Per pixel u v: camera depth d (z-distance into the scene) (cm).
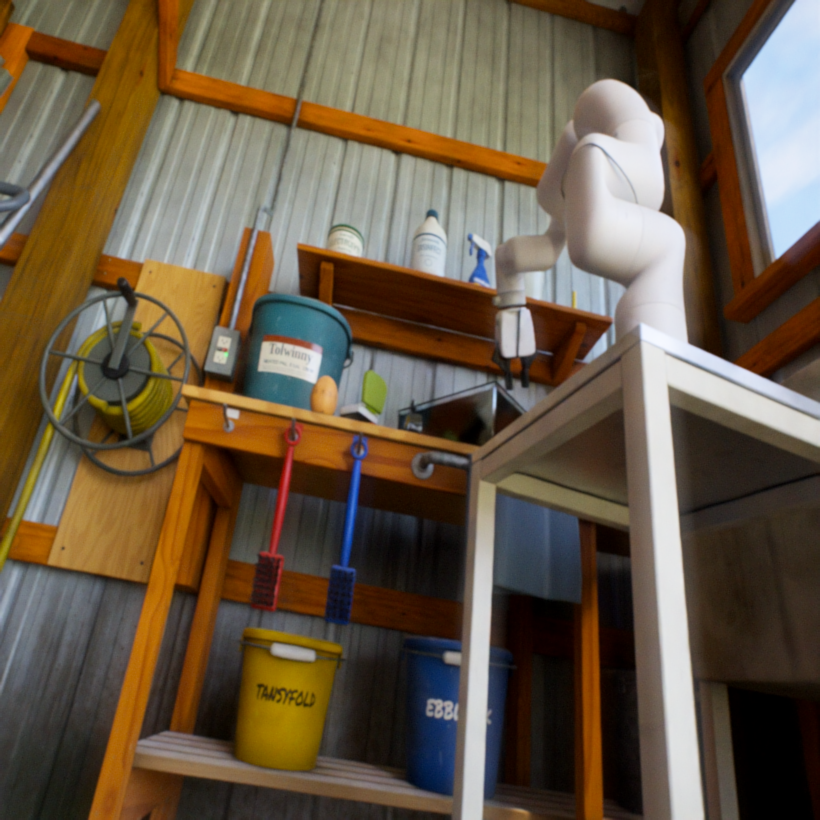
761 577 75.5
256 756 94.6
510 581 94.8
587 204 72.9
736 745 134.0
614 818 101.3
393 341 174.1
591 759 95.2
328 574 150.5
